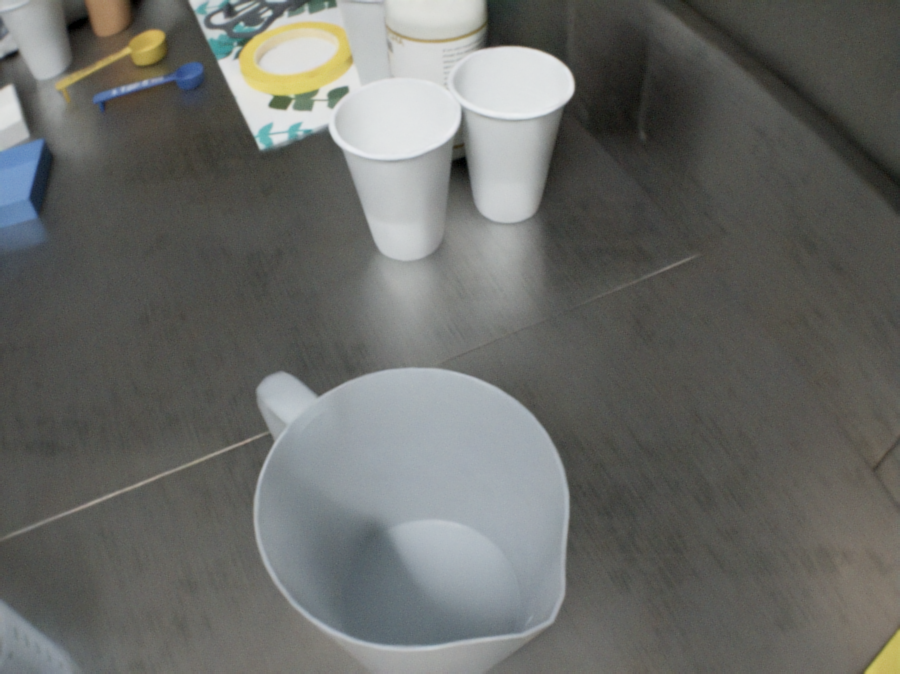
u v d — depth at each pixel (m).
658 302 0.520
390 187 0.480
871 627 0.375
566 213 0.573
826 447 0.447
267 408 0.351
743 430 0.459
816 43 0.380
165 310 0.536
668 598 0.400
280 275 0.549
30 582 0.415
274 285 0.544
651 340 0.502
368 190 0.492
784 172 0.421
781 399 0.470
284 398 0.330
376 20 0.583
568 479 0.447
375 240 0.550
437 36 0.510
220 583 0.417
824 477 0.435
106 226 0.591
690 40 0.450
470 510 0.411
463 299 0.529
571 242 0.555
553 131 0.502
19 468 0.463
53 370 0.509
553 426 0.468
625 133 0.572
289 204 0.592
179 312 0.534
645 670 0.377
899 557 0.398
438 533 0.428
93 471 0.461
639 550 0.418
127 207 0.602
